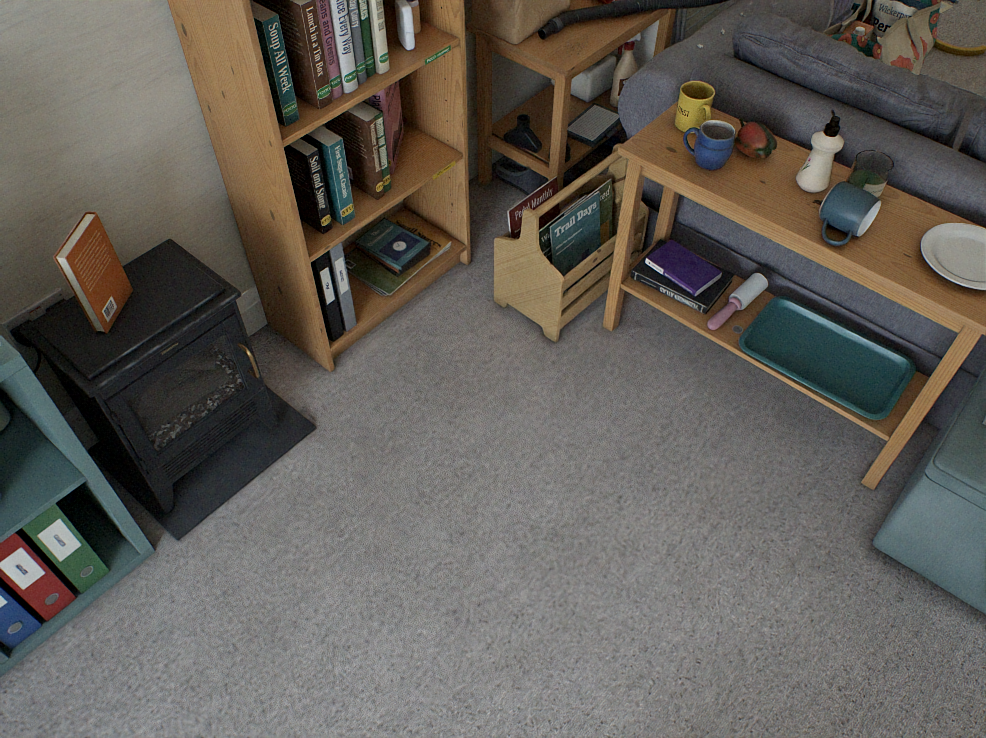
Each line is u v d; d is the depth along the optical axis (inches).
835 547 79.52
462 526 80.95
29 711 69.98
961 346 66.87
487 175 112.89
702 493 83.27
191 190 80.13
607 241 92.36
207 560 78.69
